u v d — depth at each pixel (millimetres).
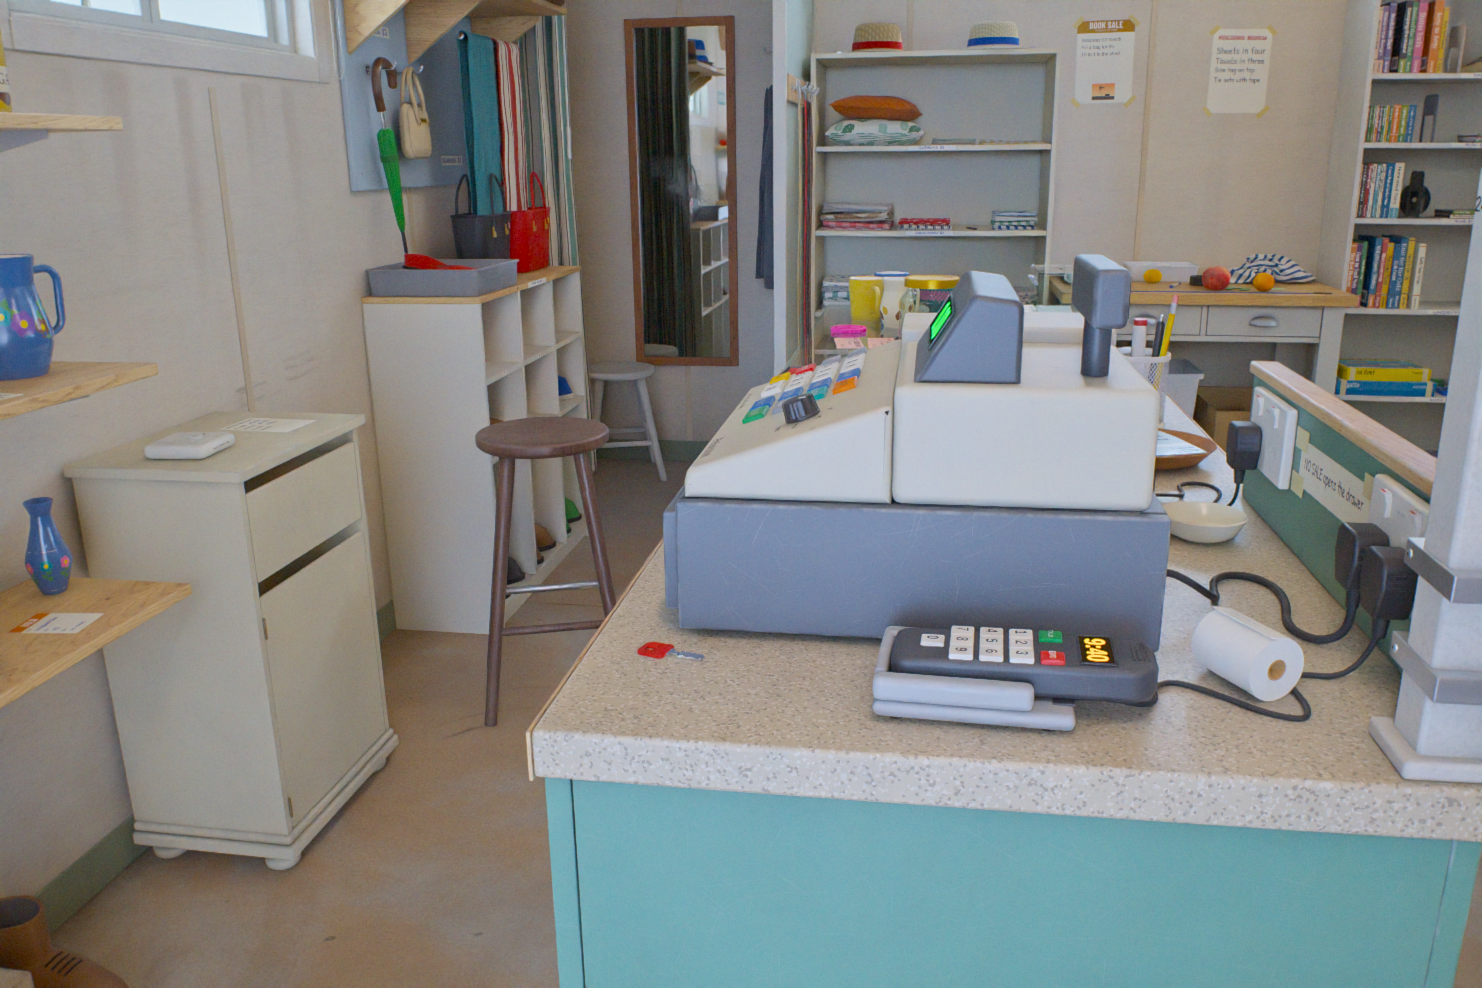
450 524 3147
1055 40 4341
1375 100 4211
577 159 4754
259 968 1886
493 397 3337
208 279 2365
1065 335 979
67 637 1649
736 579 853
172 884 2110
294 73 2642
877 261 4666
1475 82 4123
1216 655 773
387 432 3101
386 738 2485
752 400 1056
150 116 2166
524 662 3040
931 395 801
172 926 1992
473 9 3410
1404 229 4316
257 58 2493
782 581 848
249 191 2497
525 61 3730
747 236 4731
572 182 3818
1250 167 4354
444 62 3423
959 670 735
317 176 2774
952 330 799
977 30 4123
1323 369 3981
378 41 3010
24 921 1789
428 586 3211
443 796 2401
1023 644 748
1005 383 803
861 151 4552
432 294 2993
